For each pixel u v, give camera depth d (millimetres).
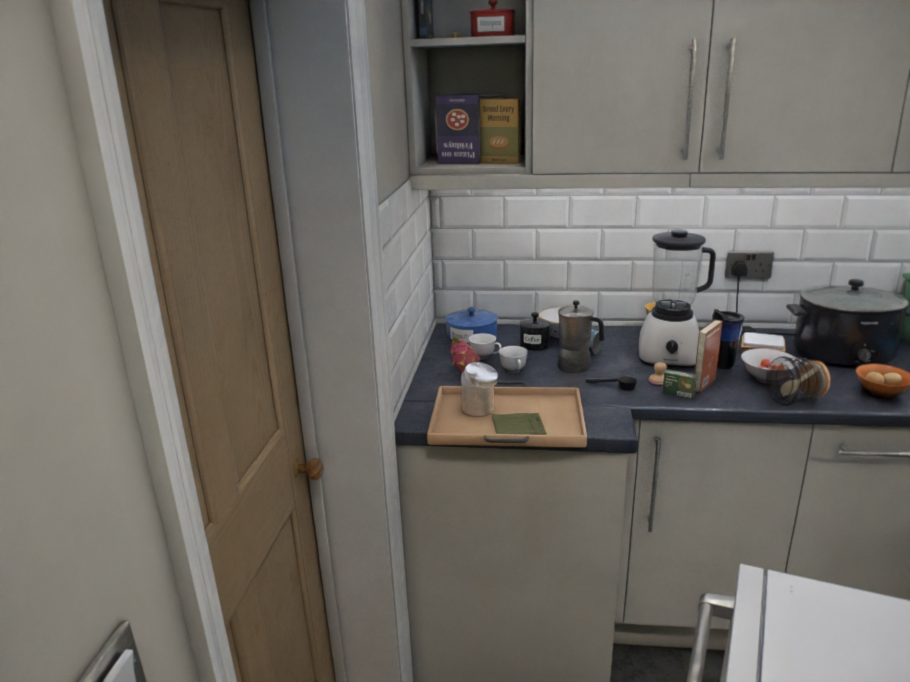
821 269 2239
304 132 1438
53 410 555
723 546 1990
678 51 1773
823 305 1984
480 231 2337
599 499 1773
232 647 1355
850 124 1784
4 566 503
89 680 588
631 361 2115
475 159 2029
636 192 2225
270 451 1512
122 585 651
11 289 507
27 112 518
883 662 1123
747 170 1860
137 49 985
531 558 1869
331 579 1866
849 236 2189
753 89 1783
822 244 2209
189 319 1154
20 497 520
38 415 538
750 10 1716
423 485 1824
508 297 2411
